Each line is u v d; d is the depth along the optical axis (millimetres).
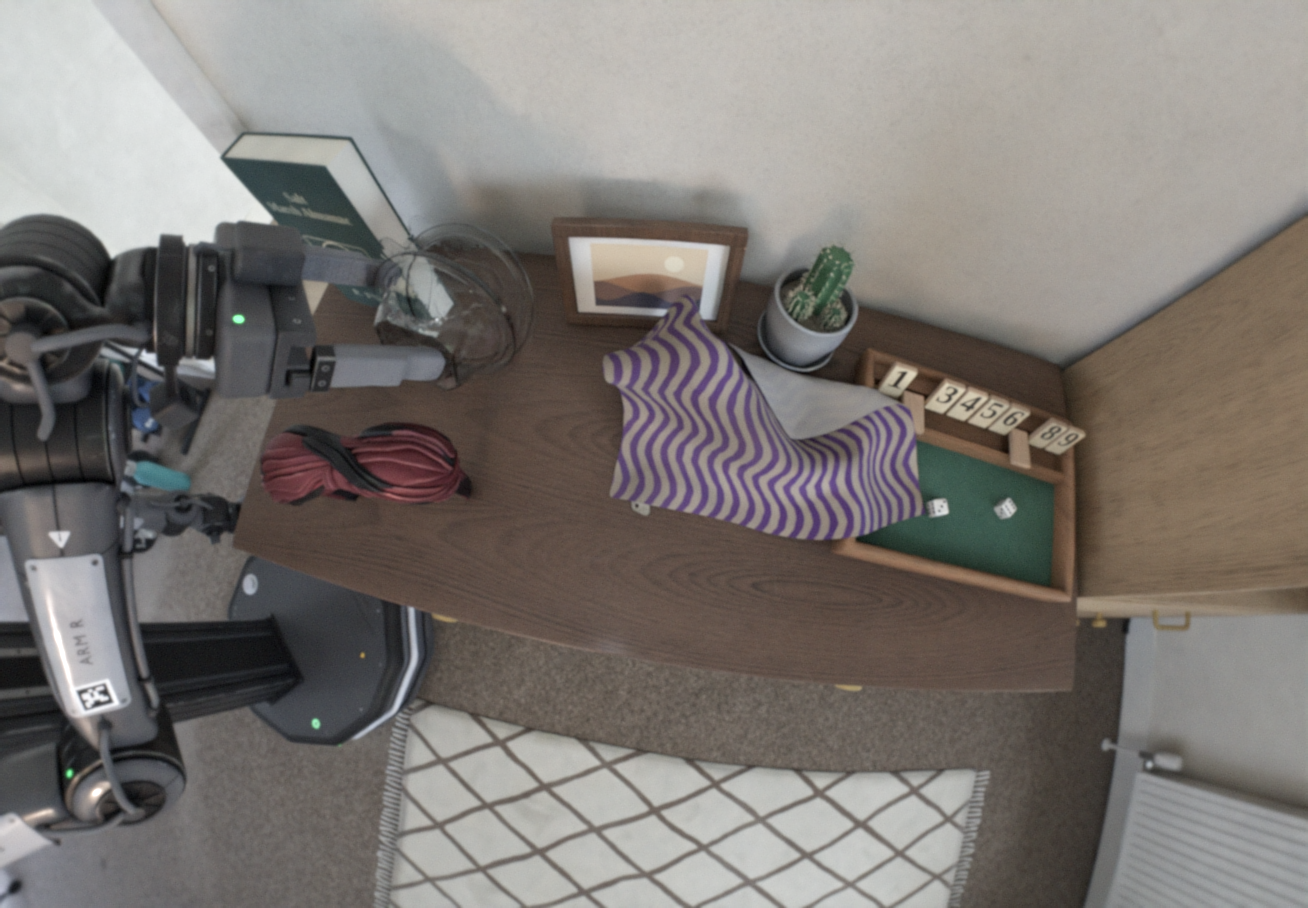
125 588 186
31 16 384
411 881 894
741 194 402
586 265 410
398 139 371
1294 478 191
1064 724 1022
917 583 410
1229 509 250
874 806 977
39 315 98
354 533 414
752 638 397
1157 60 159
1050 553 409
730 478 424
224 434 1228
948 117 269
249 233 171
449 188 439
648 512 424
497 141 374
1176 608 457
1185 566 288
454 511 423
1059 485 422
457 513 422
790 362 452
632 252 395
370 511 420
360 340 473
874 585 410
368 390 456
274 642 807
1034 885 878
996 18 187
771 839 958
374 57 280
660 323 409
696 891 916
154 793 195
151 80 780
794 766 1017
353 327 478
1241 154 176
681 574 412
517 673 1073
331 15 237
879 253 434
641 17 249
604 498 429
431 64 291
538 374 462
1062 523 405
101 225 808
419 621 992
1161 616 703
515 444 442
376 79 302
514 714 1044
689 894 914
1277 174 169
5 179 402
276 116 330
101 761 167
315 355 200
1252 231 221
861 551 386
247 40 243
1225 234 240
